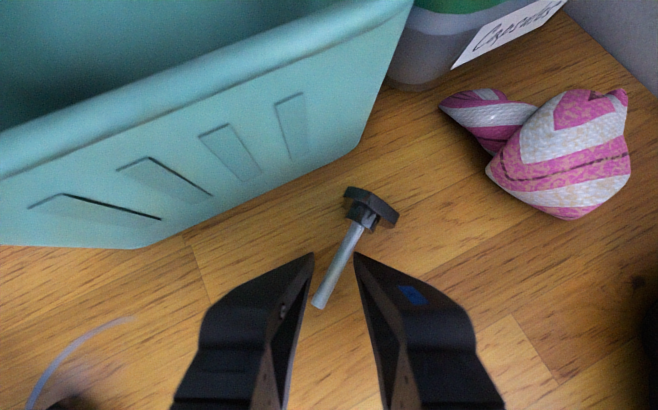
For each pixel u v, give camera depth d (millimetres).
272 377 74
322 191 164
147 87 64
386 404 87
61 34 141
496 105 142
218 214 160
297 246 154
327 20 69
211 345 67
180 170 99
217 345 67
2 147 59
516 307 142
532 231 154
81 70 159
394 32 87
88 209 93
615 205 158
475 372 60
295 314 109
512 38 170
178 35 167
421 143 173
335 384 133
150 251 154
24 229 88
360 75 98
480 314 141
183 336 140
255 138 103
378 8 72
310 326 141
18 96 138
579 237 153
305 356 137
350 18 71
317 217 159
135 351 139
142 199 105
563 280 146
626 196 159
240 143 99
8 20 128
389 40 89
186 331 141
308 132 119
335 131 131
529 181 134
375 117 179
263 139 106
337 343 138
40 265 153
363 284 122
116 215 105
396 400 75
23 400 133
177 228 151
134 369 136
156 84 64
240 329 67
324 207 161
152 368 136
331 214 159
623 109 141
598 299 142
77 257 154
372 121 178
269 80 78
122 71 170
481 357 135
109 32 150
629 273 146
